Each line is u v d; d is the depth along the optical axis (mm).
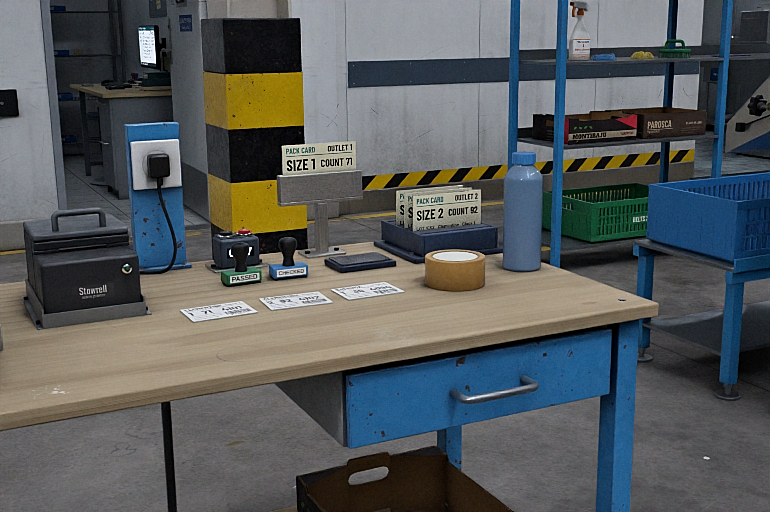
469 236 1819
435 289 1601
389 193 6370
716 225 3076
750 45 5415
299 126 3720
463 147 6555
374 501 1919
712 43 11860
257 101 3627
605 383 1512
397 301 1533
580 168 7023
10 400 1138
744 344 3186
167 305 1523
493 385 1416
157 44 7305
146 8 8148
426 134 6410
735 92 11618
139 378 1205
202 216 6180
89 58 9286
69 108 9295
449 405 1388
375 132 6243
